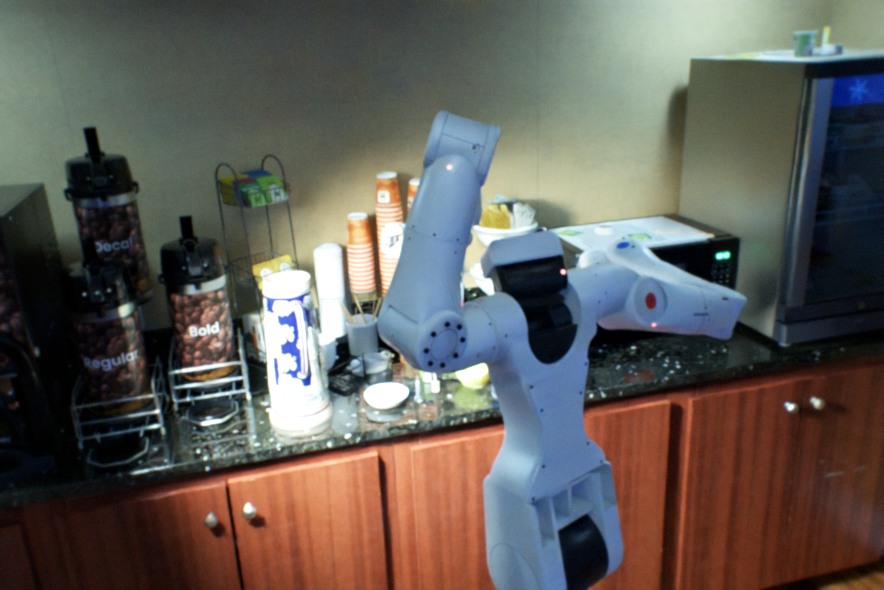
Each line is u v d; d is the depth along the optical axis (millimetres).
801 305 2143
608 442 2072
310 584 1949
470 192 1030
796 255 2084
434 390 2025
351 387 2051
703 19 2466
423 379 2081
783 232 2113
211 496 1794
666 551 2286
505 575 1314
